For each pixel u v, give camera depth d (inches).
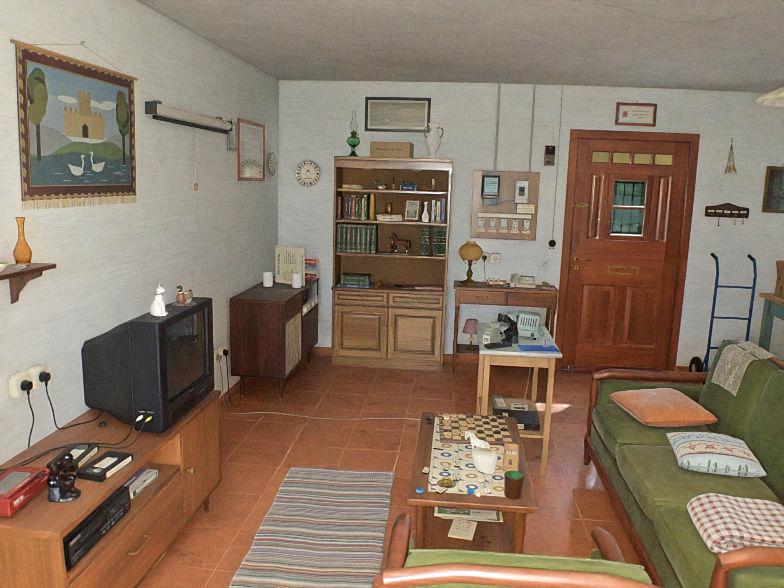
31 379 93.82
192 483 108.71
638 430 124.91
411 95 215.37
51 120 96.31
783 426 104.29
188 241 151.21
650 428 125.90
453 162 217.86
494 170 216.14
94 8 106.09
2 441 88.79
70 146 101.76
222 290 175.50
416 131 216.64
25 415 93.82
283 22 136.17
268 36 150.25
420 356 217.22
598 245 217.66
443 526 107.67
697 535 86.60
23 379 90.94
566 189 214.98
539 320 145.30
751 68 164.95
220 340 175.70
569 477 141.28
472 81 209.59
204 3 121.68
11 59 86.60
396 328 216.48
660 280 217.51
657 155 211.33
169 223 140.48
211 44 158.21
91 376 103.75
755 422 113.48
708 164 209.15
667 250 215.49
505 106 212.82
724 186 209.82
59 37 97.13
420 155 218.59
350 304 217.42
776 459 103.78
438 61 176.48
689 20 121.59
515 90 211.57
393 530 75.19
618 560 69.15
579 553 111.47
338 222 218.10
